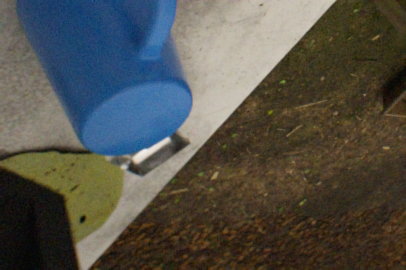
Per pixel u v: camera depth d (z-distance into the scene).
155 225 2.376
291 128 2.364
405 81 2.422
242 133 2.204
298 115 2.319
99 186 0.611
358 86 2.384
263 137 2.297
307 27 0.601
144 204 0.684
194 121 0.618
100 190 0.618
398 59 2.392
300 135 2.439
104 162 0.589
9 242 0.076
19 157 0.520
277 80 2.072
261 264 3.229
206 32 0.533
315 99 2.293
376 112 2.622
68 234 0.081
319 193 2.954
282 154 2.466
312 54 2.073
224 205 2.524
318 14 0.595
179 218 2.427
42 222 0.079
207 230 2.628
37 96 0.486
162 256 2.598
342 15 1.999
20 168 0.529
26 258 0.076
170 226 2.434
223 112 0.633
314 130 2.462
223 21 0.534
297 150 2.510
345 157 2.796
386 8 1.946
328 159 2.723
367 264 4.297
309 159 2.623
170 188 2.225
